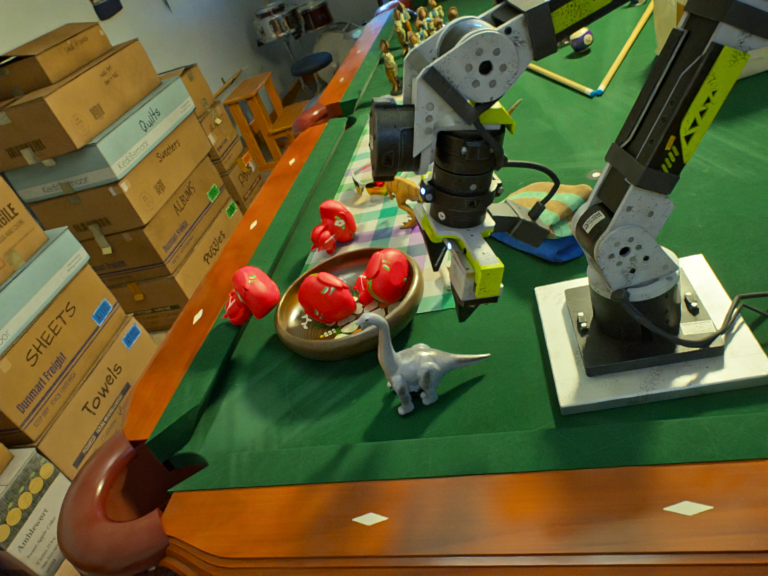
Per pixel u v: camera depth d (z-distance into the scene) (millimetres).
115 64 2246
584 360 651
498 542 508
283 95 4677
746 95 1061
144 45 3128
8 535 1567
